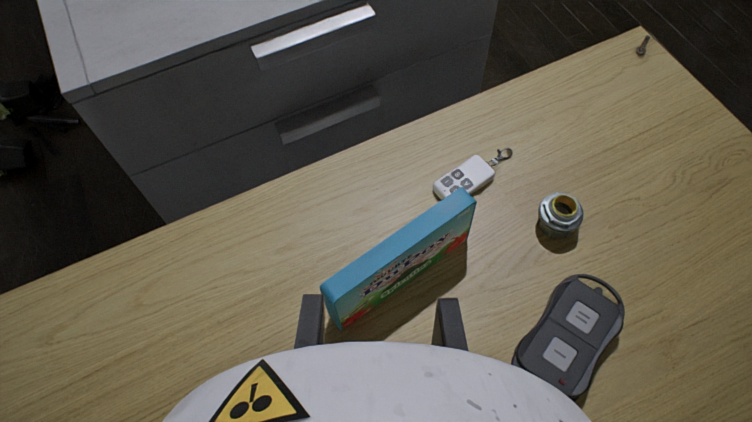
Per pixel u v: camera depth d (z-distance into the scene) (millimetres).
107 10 666
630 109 601
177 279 515
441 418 67
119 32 647
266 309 499
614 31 1729
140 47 634
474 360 79
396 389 70
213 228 541
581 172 563
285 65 724
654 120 593
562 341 459
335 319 463
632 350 473
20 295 510
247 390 73
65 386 469
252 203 553
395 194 555
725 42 1696
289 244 530
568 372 446
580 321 467
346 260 521
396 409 67
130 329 492
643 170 562
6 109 1630
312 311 105
